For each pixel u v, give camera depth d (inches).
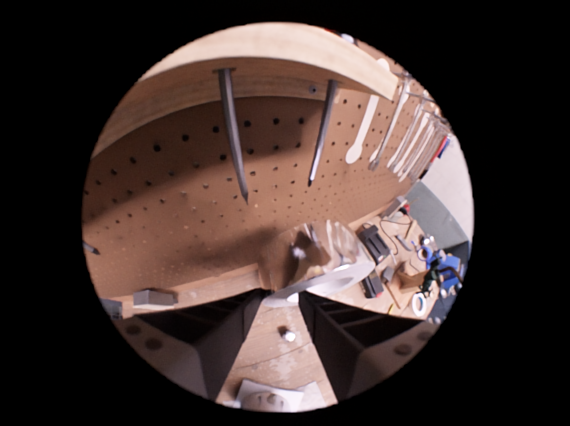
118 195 2.60
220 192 4.92
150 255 5.75
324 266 3.14
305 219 10.07
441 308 14.13
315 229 4.13
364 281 14.63
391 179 11.59
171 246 6.06
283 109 3.25
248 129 3.43
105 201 2.33
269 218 7.91
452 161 14.67
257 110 3.03
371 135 5.28
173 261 7.31
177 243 6.11
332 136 4.71
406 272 15.27
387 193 15.12
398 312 11.98
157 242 5.29
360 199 11.87
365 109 3.87
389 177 10.85
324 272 3.02
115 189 2.40
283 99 2.98
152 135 2.19
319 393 6.36
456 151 12.33
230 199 5.45
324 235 3.90
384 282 15.41
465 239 14.02
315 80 2.16
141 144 2.15
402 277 14.38
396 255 18.19
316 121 3.93
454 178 15.58
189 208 4.80
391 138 5.93
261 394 6.17
